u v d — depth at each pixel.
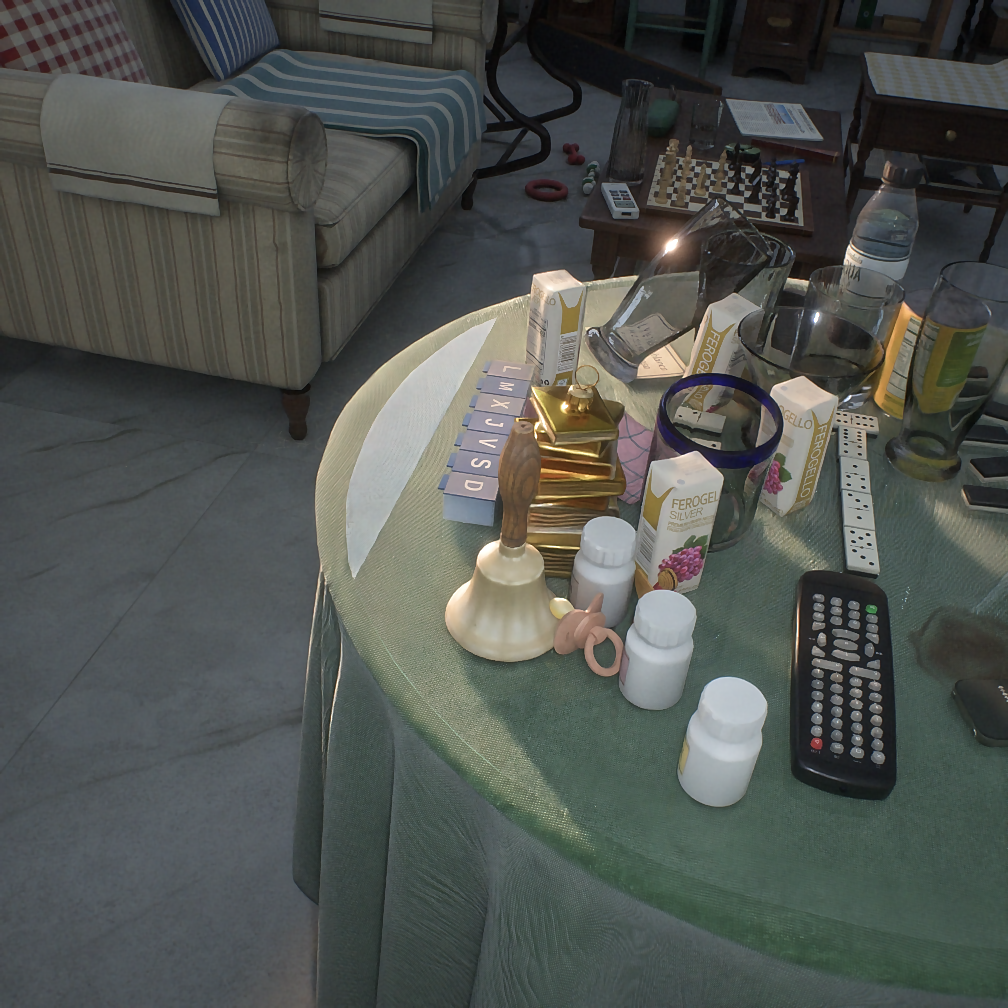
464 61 2.823
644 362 1.002
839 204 2.224
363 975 0.927
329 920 0.905
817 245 2.039
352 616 0.699
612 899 0.568
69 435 2.090
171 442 2.093
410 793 0.675
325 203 2.008
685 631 0.614
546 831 0.574
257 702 1.570
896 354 0.927
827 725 0.629
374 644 0.680
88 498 1.934
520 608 0.666
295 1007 1.210
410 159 2.333
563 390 0.710
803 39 4.402
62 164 1.811
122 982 1.220
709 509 0.683
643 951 0.616
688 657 0.630
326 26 2.831
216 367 2.042
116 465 2.020
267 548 1.853
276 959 1.254
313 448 2.108
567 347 0.919
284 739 1.518
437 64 2.842
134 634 1.666
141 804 1.415
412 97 2.524
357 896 0.857
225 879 1.334
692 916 0.538
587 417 0.684
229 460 2.057
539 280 0.901
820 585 0.731
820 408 0.756
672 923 0.567
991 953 0.534
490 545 0.679
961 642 0.717
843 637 0.691
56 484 1.961
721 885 0.556
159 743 1.498
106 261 1.948
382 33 2.807
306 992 1.225
